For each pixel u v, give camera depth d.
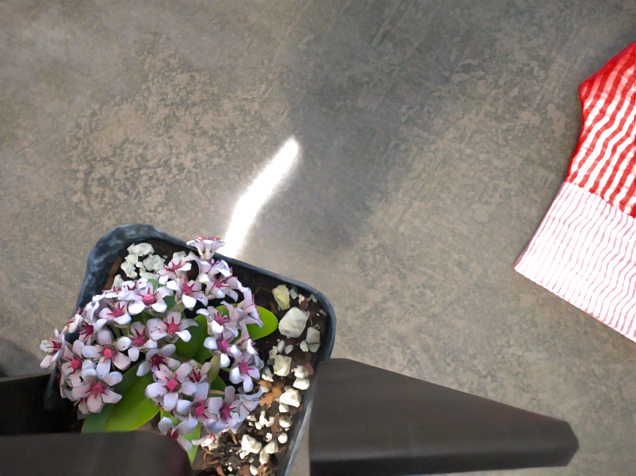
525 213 0.240
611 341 0.226
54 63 0.259
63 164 0.246
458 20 0.265
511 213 0.240
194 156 0.247
